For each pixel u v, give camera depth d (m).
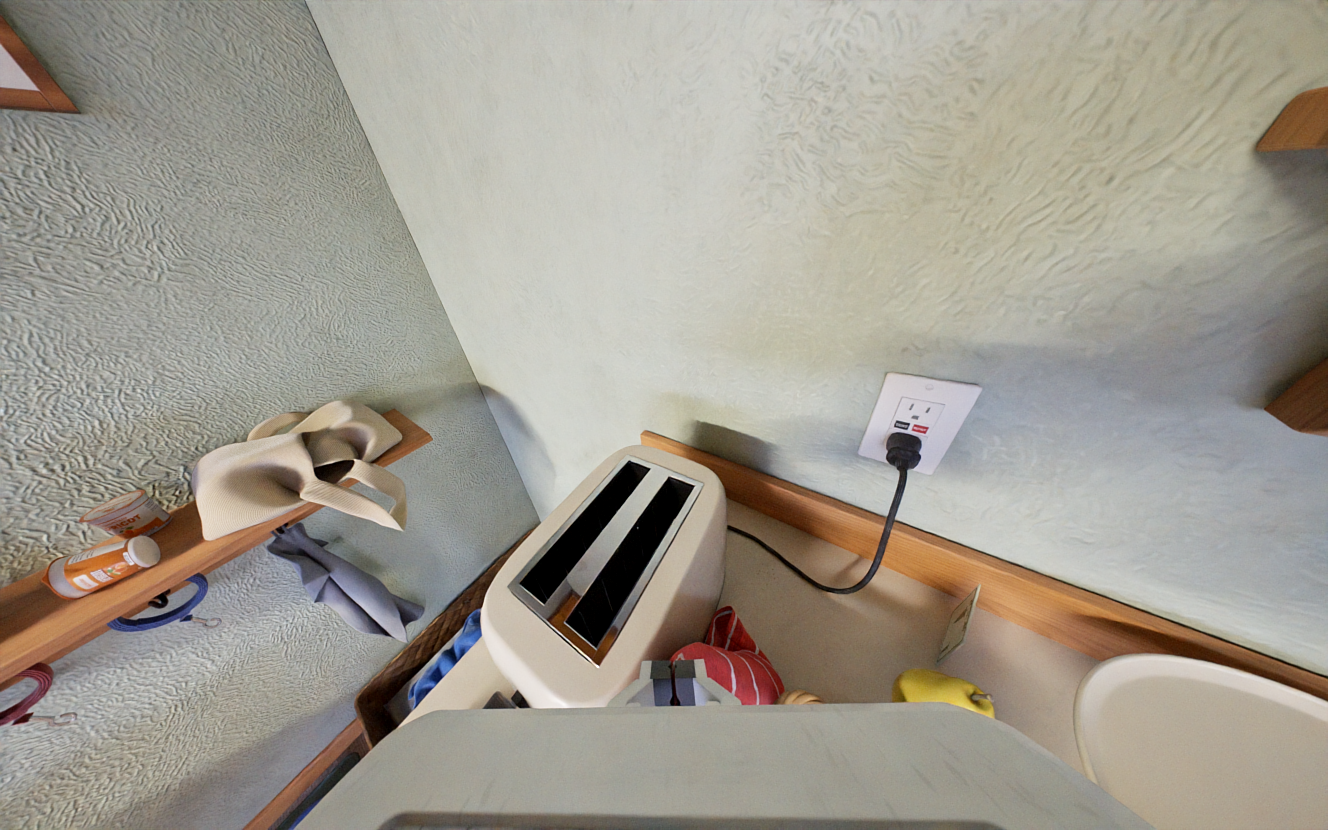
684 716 0.100
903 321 0.289
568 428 0.807
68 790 0.588
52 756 0.565
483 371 0.962
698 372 0.463
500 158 0.486
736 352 0.409
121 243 0.501
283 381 0.682
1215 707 0.232
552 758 0.089
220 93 0.538
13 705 0.508
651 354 0.502
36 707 0.541
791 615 0.379
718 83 0.284
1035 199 0.213
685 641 0.272
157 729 0.658
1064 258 0.218
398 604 0.965
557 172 0.436
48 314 0.470
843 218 0.278
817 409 0.381
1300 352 0.185
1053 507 0.291
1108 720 0.233
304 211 0.646
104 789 0.621
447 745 0.097
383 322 0.798
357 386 0.787
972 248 0.241
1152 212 0.191
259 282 0.622
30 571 0.507
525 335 0.706
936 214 0.244
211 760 0.739
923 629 0.352
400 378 0.858
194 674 0.682
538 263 0.556
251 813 0.828
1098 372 0.235
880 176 0.252
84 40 0.444
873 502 0.397
